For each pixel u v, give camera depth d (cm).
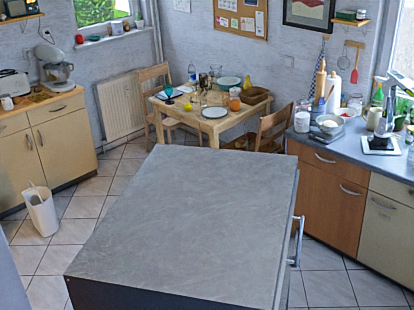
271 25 340.9
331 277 292.5
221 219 149.3
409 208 246.6
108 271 131.0
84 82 407.4
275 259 132.1
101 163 431.1
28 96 352.5
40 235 342.8
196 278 127.1
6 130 332.8
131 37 425.9
